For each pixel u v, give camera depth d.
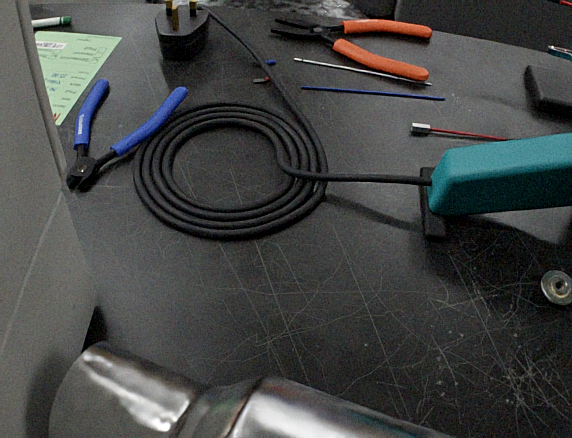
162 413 0.240
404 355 0.352
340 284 0.384
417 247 0.406
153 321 0.359
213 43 0.552
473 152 0.394
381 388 0.338
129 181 0.433
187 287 0.377
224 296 0.374
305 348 0.353
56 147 0.273
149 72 0.519
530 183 0.381
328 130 0.478
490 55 0.570
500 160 0.382
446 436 0.241
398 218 0.422
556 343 0.359
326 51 0.551
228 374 0.339
